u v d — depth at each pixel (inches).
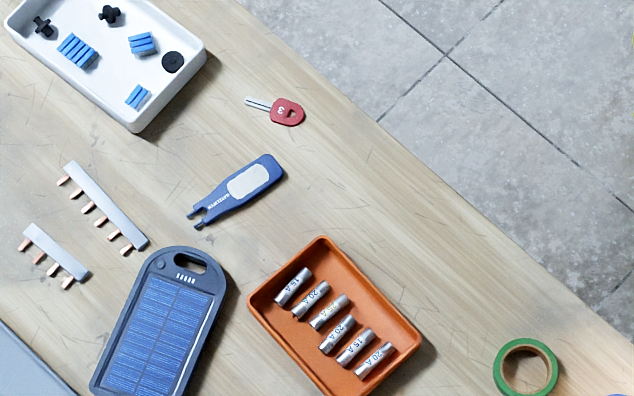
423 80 77.81
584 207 74.59
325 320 40.07
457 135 76.48
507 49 78.30
